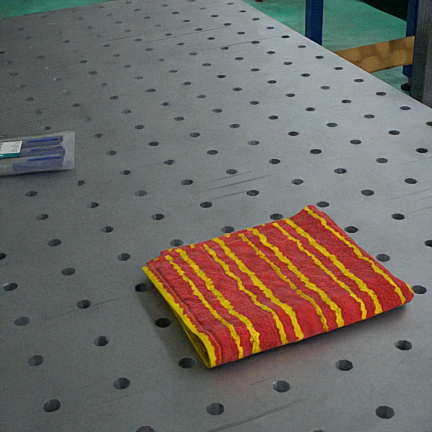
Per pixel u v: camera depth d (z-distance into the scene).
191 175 0.823
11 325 0.621
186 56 1.137
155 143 0.899
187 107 0.977
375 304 0.601
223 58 1.123
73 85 1.060
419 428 0.510
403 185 0.784
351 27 3.533
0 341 0.605
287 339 0.575
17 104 1.012
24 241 0.727
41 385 0.561
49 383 0.562
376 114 0.933
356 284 0.618
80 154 0.878
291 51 1.135
